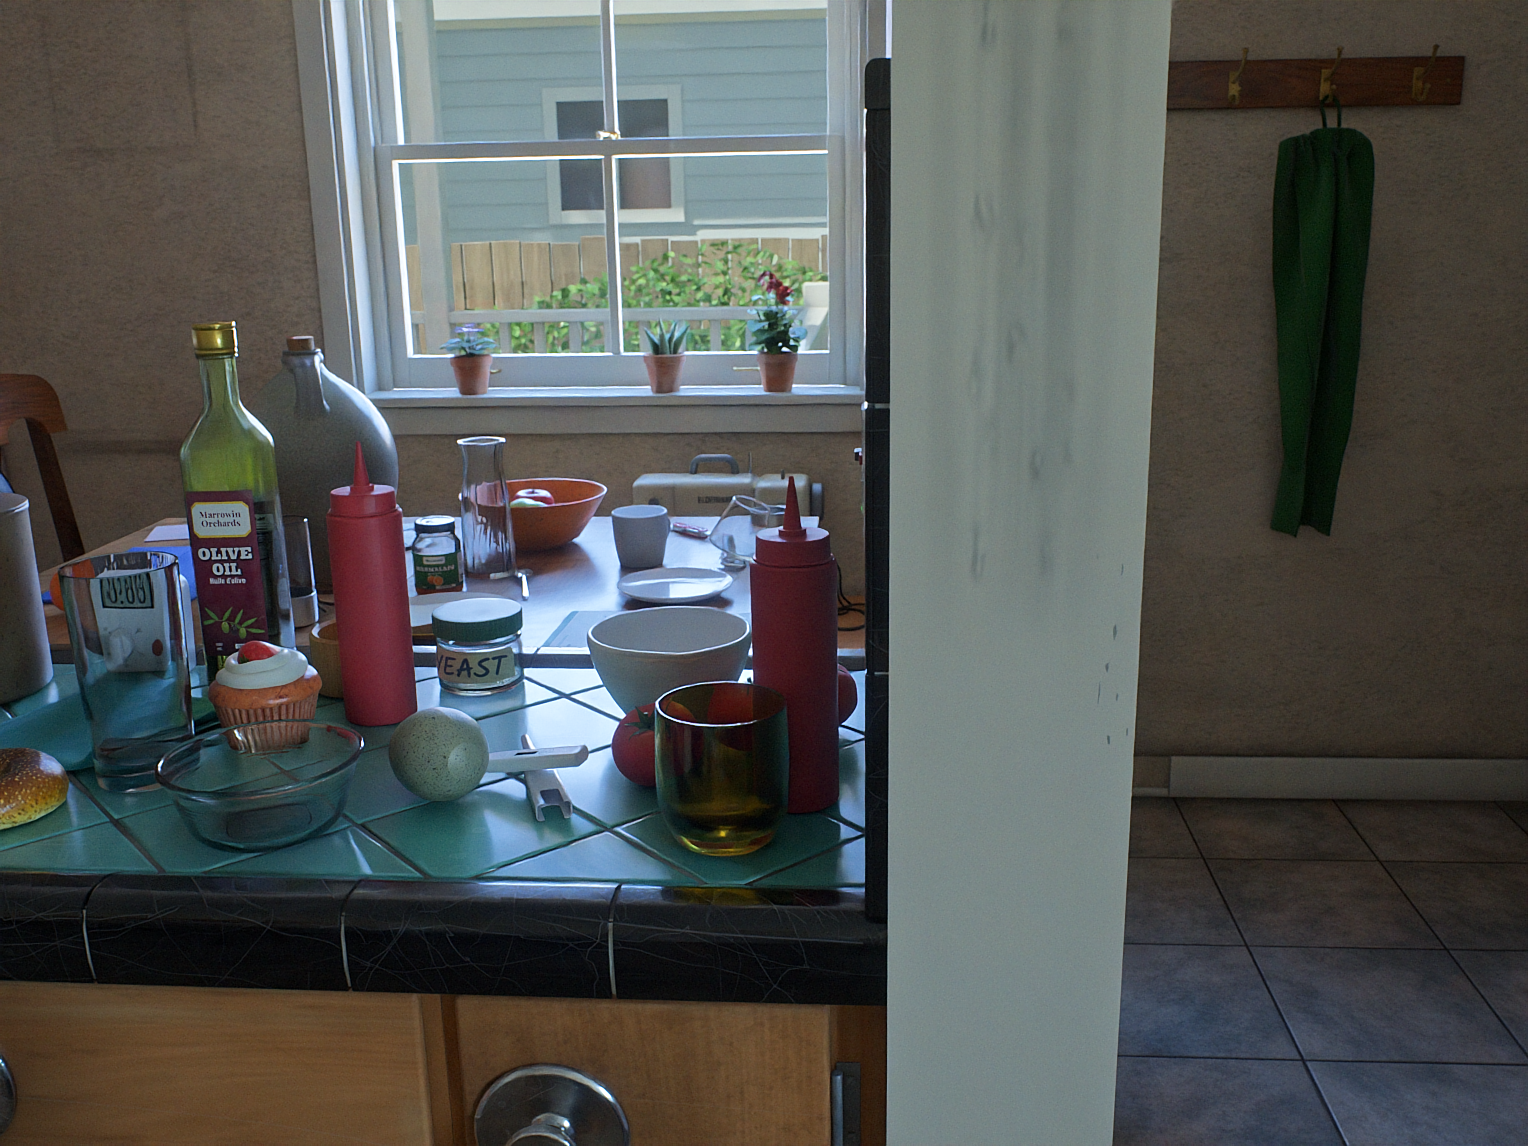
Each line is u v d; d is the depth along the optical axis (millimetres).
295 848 824
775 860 799
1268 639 2997
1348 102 2695
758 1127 775
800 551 821
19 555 1079
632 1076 773
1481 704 2998
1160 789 3098
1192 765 3069
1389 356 2828
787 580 821
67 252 2980
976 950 718
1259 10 2683
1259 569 2960
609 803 879
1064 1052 729
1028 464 652
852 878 775
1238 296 2821
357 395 2055
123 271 2982
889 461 656
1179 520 2946
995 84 610
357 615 997
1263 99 2705
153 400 3050
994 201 623
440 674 1087
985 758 691
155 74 2871
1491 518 2896
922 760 693
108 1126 808
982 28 605
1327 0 2669
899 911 715
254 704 943
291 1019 780
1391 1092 2048
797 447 2969
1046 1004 723
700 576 2026
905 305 638
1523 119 2696
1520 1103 2015
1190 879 2711
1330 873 2723
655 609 1061
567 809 868
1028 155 617
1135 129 611
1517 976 2347
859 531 3005
